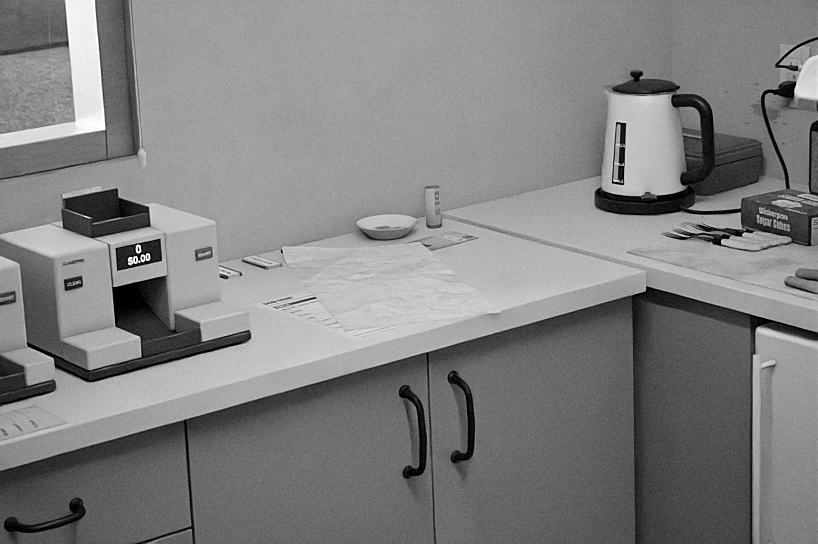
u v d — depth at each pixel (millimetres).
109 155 3280
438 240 3486
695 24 3924
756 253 3313
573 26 3815
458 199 3720
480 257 3374
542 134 3818
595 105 3888
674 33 3974
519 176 3801
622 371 3307
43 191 3190
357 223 3535
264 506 2906
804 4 3697
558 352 3210
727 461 3250
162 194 3326
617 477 3346
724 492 3269
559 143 3848
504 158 3770
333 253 3424
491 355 3123
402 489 3062
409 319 3044
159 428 2770
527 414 3193
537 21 3758
